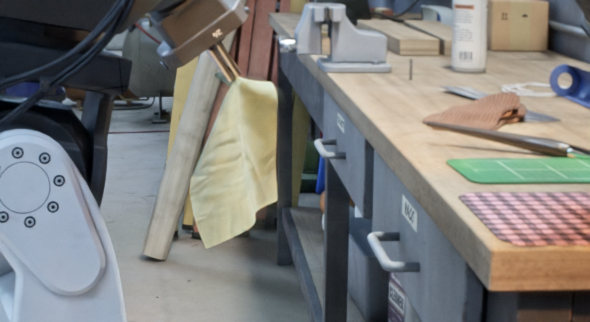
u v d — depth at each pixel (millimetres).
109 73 897
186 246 4457
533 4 2540
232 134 1425
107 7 856
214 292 3874
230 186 1429
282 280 3993
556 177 1171
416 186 1243
